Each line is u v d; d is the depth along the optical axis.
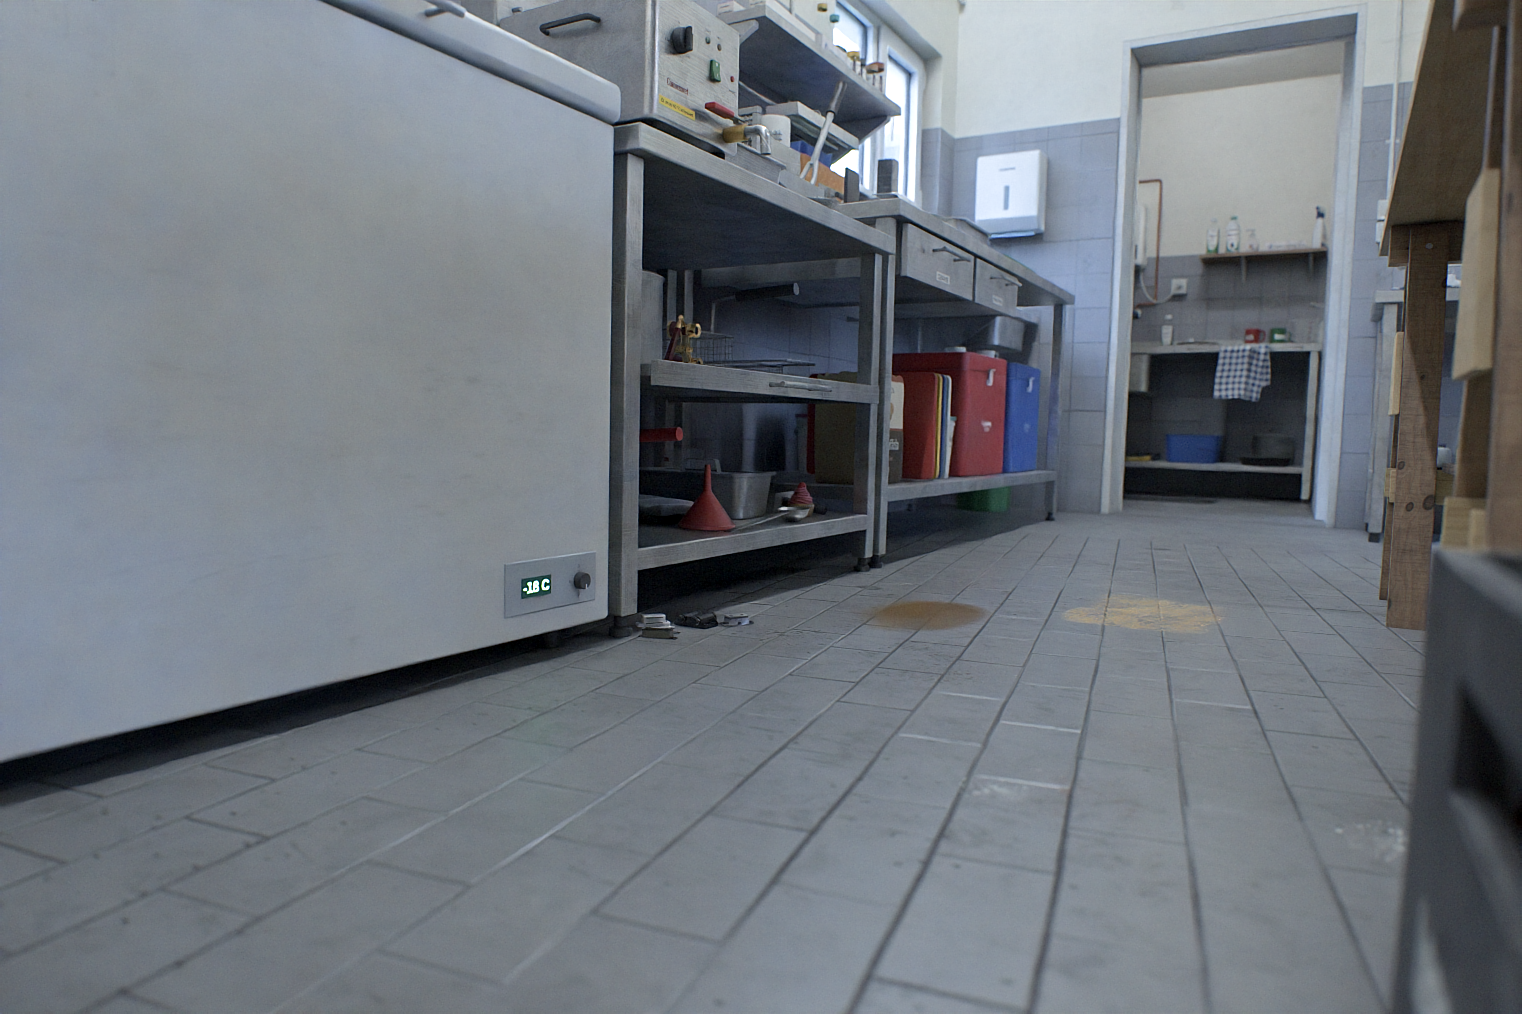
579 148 1.404
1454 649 0.390
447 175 1.203
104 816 0.823
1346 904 0.718
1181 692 1.320
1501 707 0.301
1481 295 0.764
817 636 1.631
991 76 4.545
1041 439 4.522
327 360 1.077
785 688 1.298
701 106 1.647
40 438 0.839
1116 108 4.274
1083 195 4.361
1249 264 5.989
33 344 0.830
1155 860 0.790
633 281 1.545
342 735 1.057
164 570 0.939
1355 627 1.814
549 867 0.755
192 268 0.943
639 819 0.852
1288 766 1.026
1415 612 1.799
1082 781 0.971
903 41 4.275
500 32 1.257
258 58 0.985
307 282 1.050
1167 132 6.179
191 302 0.944
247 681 1.019
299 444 1.055
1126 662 1.491
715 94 1.680
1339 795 0.943
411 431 1.182
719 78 1.673
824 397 2.079
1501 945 0.277
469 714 1.147
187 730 1.058
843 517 2.282
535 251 1.342
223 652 0.995
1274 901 0.722
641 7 1.532
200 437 0.961
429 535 1.216
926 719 1.171
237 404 0.992
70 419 0.859
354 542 1.122
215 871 0.730
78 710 0.879
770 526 2.030
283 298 1.027
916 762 1.017
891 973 0.617
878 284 2.343
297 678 1.070
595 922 0.672
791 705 1.219
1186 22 4.109
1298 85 5.792
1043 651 1.556
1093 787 0.953
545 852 0.782
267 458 1.024
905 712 1.200
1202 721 1.185
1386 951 0.651
